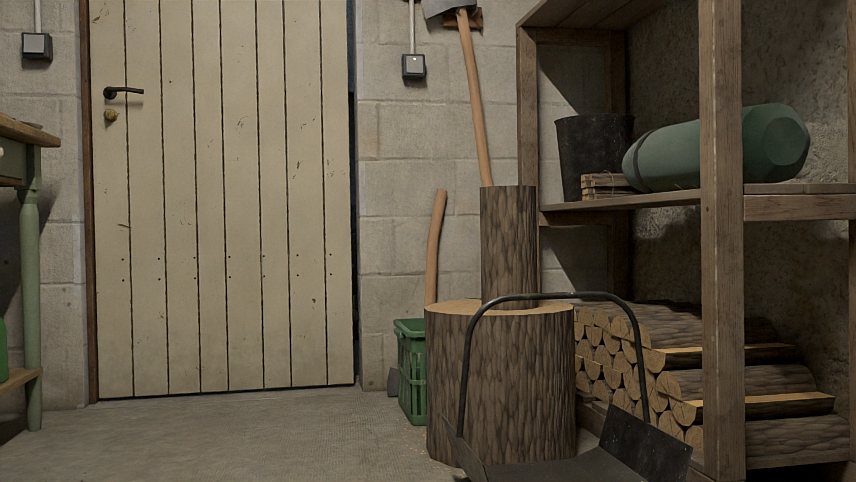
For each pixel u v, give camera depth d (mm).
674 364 1554
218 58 2367
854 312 1395
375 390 2401
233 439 1871
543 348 1597
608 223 2447
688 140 1600
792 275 1684
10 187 2179
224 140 2374
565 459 1580
